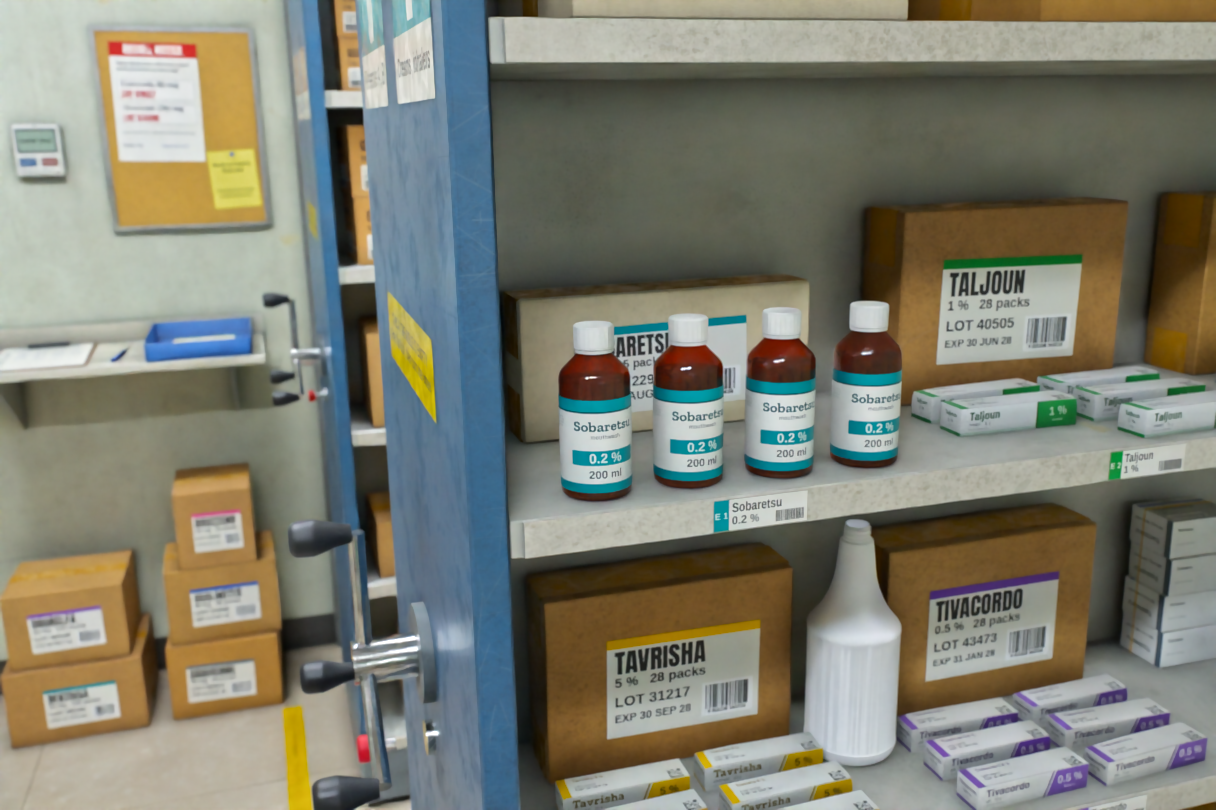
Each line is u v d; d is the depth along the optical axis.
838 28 0.797
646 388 1.031
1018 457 0.944
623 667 1.087
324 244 2.257
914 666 1.197
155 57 2.884
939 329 1.109
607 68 0.813
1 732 2.943
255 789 2.665
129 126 2.902
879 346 1.134
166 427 3.114
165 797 2.641
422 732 1.238
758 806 1.026
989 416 1.011
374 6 1.048
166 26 2.887
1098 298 1.157
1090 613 1.367
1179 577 1.278
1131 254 1.261
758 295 1.046
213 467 3.092
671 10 0.777
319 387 3.185
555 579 1.100
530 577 1.106
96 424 3.057
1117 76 1.202
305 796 2.631
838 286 1.158
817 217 1.132
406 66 0.885
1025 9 0.891
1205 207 1.187
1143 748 1.097
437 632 1.031
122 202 2.939
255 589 2.985
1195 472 1.365
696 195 1.087
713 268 1.110
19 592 2.821
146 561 3.182
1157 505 1.316
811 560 1.226
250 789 2.665
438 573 0.986
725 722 1.139
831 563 1.235
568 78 0.982
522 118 1.019
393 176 1.035
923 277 1.090
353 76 2.274
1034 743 1.118
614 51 0.752
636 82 1.043
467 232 0.751
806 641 1.249
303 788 2.663
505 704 0.842
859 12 0.819
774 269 1.131
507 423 1.080
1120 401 1.053
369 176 1.241
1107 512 1.338
